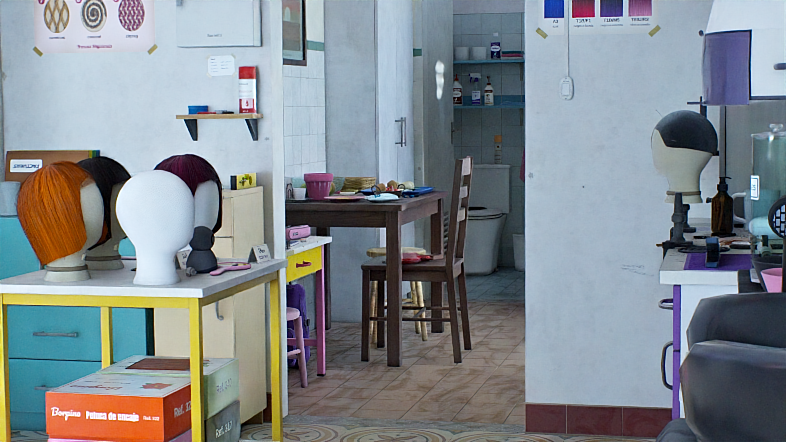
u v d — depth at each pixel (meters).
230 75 5.331
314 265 6.151
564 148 5.067
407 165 8.467
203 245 3.700
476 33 10.477
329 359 6.737
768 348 1.349
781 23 2.776
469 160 6.738
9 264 5.203
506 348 7.000
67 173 3.535
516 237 10.250
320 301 6.283
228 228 4.988
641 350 5.060
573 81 5.041
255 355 5.244
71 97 5.485
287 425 5.339
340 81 7.795
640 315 5.051
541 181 5.095
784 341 1.728
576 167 5.062
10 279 3.615
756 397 1.335
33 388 5.219
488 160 10.530
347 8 7.754
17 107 5.541
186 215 3.478
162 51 5.386
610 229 5.052
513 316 8.069
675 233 3.897
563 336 5.120
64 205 3.499
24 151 5.409
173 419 3.570
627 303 5.058
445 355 6.817
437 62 9.183
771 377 1.322
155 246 3.470
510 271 10.283
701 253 3.681
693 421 1.417
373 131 7.774
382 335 7.047
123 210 3.460
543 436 5.122
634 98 4.997
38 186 3.520
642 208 5.020
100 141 5.472
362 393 5.925
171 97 5.392
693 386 1.399
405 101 8.399
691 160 4.262
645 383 5.065
